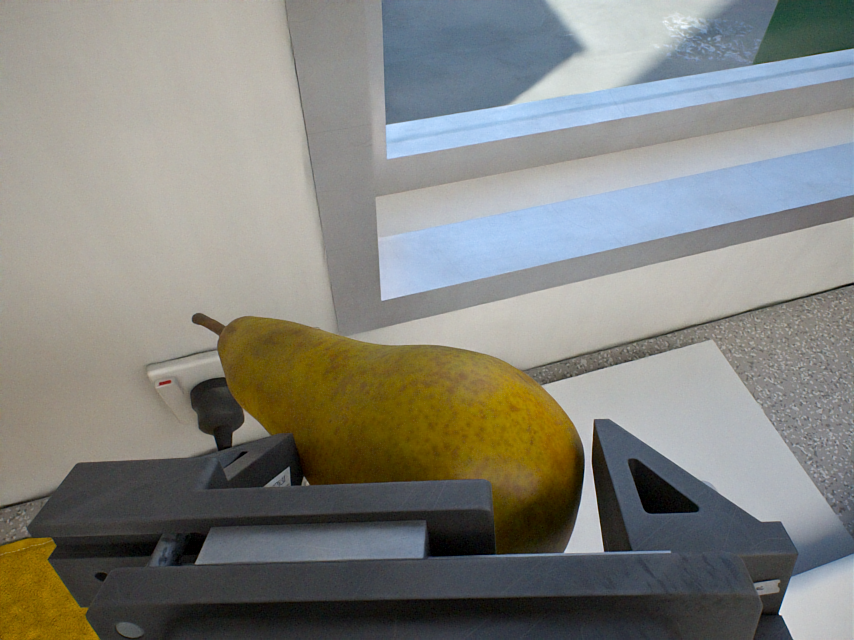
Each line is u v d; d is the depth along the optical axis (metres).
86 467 0.124
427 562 0.096
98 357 0.374
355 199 0.331
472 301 0.447
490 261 0.437
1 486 0.455
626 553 0.103
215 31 0.242
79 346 0.361
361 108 0.287
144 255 0.322
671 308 0.567
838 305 0.625
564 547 0.158
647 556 0.093
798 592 0.386
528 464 0.147
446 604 0.091
